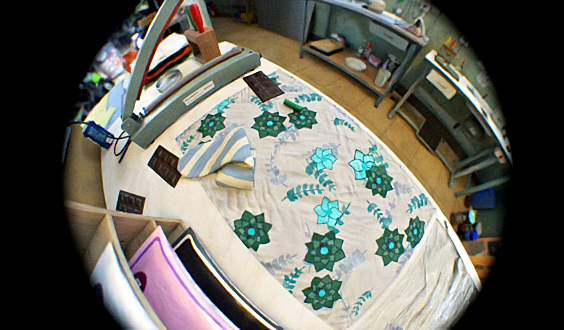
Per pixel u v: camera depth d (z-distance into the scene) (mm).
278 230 247
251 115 323
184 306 112
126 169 283
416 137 1264
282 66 1560
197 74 297
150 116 263
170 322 99
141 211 247
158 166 277
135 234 152
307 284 217
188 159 277
